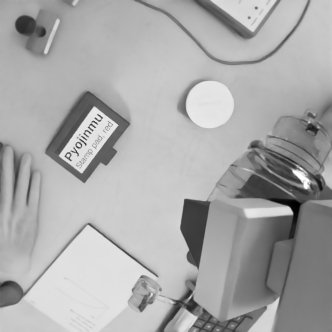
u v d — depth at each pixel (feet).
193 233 0.297
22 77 1.336
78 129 1.344
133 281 1.588
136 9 1.258
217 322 1.616
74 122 1.337
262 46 1.293
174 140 1.409
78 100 1.364
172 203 1.491
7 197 1.377
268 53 1.300
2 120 1.390
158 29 1.280
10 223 1.389
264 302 0.231
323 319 0.177
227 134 1.399
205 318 1.589
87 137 1.354
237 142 1.409
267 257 0.221
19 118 1.387
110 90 1.352
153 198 1.486
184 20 1.269
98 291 1.610
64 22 1.272
